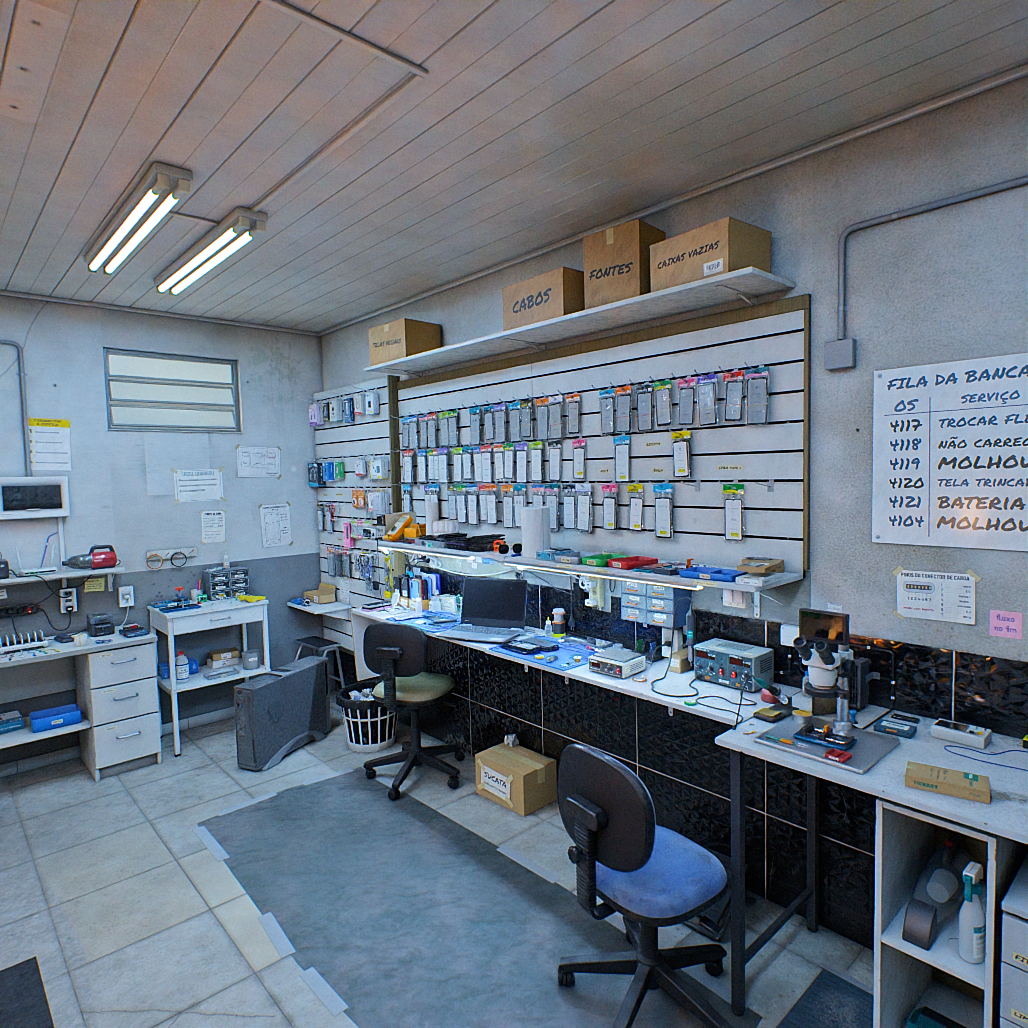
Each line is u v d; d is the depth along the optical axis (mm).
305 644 4626
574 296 2721
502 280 3379
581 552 2838
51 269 3281
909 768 1644
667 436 2679
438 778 3547
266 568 4667
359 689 4151
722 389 2485
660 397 2658
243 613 4141
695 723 2676
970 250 1901
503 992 2076
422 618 3608
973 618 1945
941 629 2013
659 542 2739
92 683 3556
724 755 2588
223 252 2921
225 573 4393
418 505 4037
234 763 3792
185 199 2497
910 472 2044
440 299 3775
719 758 2604
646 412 2730
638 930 2173
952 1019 1833
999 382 1864
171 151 2129
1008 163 1824
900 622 2097
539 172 2340
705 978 2114
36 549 3766
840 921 2290
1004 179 1833
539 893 2559
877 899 1660
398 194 2496
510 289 2932
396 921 2418
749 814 2521
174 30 1557
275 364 4665
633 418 2799
